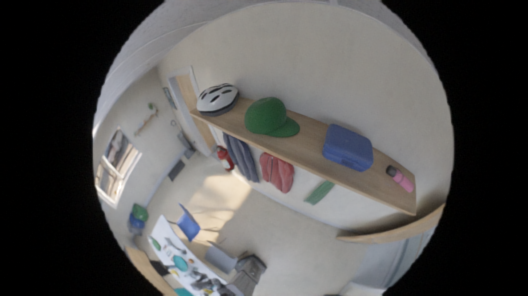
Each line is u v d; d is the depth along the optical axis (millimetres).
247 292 407
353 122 445
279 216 1887
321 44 287
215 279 458
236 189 2193
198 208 1882
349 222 1284
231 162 1515
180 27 187
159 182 2050
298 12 210
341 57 286
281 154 429
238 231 1693
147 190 1659
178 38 344
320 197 965
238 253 1425
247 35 366
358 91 341
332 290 728
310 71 396
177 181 2195
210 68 620
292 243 1567
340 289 684
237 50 452
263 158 938
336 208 1135
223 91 536
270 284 1025
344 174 373
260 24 303
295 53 365
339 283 819
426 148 194
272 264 1316
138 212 1086
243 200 2063
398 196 275
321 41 277
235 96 598
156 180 1957
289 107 586
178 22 127
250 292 428
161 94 1510
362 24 131
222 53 494
